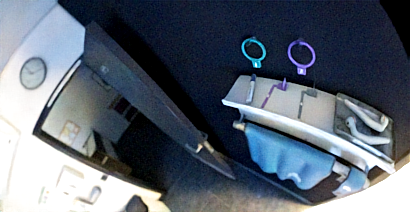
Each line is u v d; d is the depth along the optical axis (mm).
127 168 3030
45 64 701
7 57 359
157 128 3366
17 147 708
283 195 1279
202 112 1083
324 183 556
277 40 243
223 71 514
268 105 342
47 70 739
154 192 2068
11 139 583
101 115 3539
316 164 362
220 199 1728
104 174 1462
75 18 668
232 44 361
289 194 1238
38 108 795
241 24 273
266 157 654
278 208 1240
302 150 405
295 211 1093
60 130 2877
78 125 3190
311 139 426
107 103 3531
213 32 360
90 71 2895
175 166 2464
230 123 917
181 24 397
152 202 1922
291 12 148
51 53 700
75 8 517
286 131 532
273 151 570
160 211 1806
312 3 91
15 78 529
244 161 1514
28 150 806
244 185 1641
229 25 300
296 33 185
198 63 568
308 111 258
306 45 175
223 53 424
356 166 252
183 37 461
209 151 1090
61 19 601
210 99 809
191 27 389
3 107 510
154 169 2722
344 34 81
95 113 3406
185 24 388
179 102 1219
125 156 3594
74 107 2962
